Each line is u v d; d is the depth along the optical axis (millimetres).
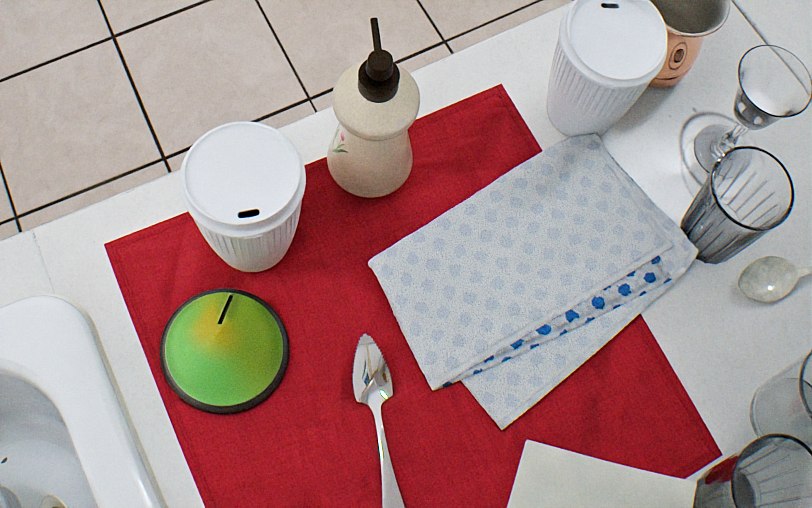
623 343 703
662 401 672
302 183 661
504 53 870
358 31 1976
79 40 1977
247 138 681
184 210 785
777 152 797
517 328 708
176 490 647
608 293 723
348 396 688
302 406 684
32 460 804
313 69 1924
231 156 673
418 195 787
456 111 834
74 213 784
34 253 762
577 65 714
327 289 741
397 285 729
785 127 812
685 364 689
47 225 777
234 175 664
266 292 740
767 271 726
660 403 671
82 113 1873
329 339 716
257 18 2001
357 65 718
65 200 1761
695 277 733
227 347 665
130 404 687
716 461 640
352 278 746
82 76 1924
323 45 1957
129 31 1989
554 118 807
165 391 692
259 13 2008
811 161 790
